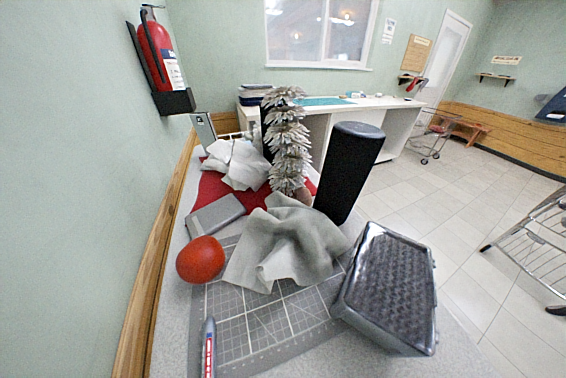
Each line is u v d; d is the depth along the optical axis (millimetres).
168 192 488
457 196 1537
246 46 1229
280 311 173
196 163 469
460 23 1812
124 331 202
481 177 1836
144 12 386
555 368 525
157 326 157
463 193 1575
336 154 196
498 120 2274
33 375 107
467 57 2283
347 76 1728
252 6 1080
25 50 147
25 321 110
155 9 674
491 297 752
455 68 2331
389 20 1488
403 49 1767
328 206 243
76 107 218
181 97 555
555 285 754
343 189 213
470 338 135
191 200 333
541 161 1847
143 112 447
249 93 1147
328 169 216
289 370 132
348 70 1688
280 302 181
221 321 164
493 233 1124
